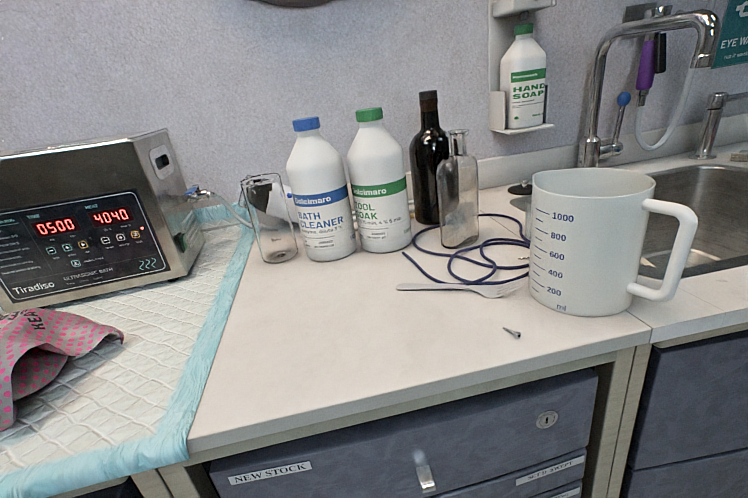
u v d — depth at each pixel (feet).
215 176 2.444
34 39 2.004
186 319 1.632
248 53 2.197
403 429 1.222
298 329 1.466
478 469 1.364
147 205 1.790
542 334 1.255
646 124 2.853
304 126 1.760
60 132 2.190
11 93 2.079
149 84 2.170
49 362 1.335
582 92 2.660
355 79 2.359
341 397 1.119
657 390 1.441
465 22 2.339
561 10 2.413
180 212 2.090
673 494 1.750
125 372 1.353
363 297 1.619
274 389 1.185
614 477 1.612
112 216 1.769
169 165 2.068
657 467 1.660
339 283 1.760
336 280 1.791
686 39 2.641
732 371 1.455
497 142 2.698
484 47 2.420
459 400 1.298
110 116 2.200
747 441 1.666
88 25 2.017
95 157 1.662
